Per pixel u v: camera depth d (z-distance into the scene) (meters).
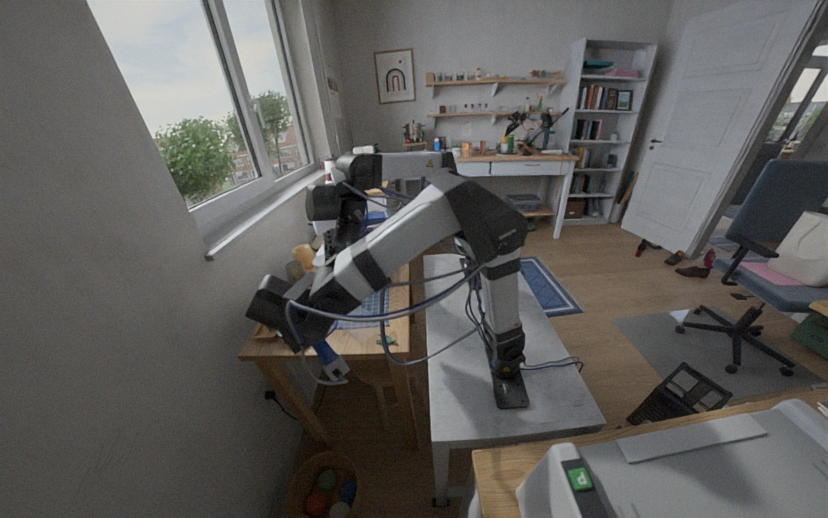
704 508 0.184
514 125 2.183
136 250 0.470
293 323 0.326
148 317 0.488
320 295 0.318
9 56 0.266
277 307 0.331
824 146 1.939
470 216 0.283
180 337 0.568
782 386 1.022
